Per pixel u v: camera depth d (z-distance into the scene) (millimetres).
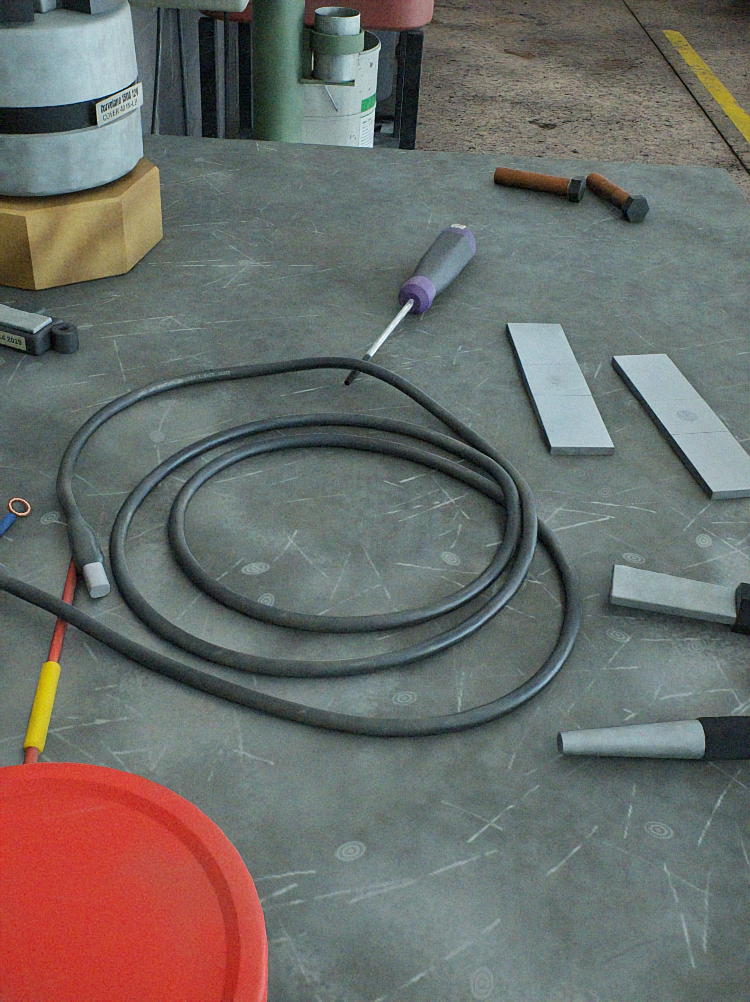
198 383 580
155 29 2318
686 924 337
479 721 394
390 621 432
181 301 654
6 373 577
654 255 747
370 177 837
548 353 617
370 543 479
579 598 448
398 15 2266
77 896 248
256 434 544
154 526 481
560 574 469
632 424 570
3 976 232
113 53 617
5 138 606
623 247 755
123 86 633
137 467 516
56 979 232
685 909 342
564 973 322
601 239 764
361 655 424
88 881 251
